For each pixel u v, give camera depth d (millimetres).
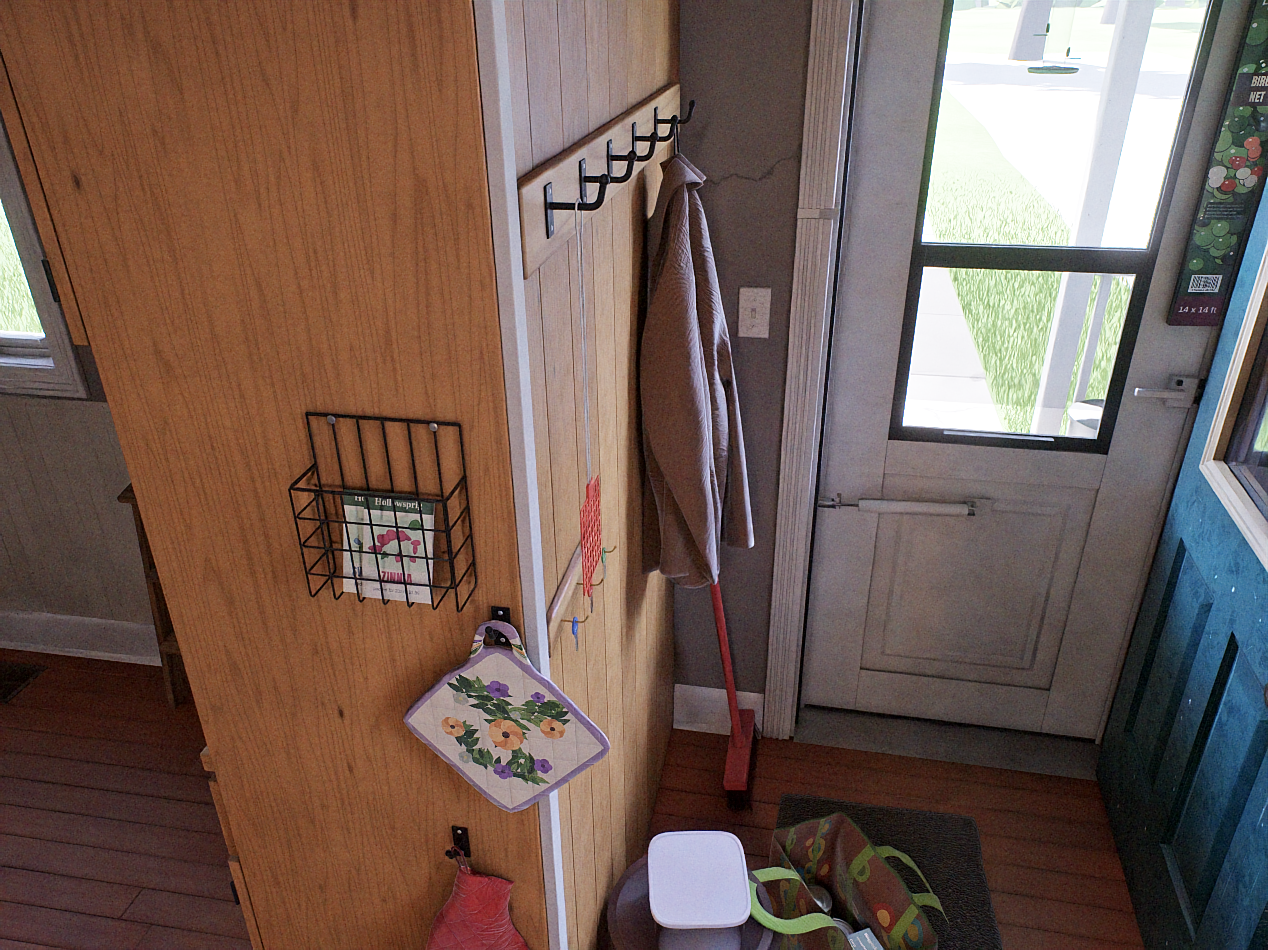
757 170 1946
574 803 1444
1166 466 2195
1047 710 2562
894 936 1849
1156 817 2023
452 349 943
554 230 1024
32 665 2921
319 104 856
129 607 2856
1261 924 1552
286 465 1046
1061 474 2250
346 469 1034
